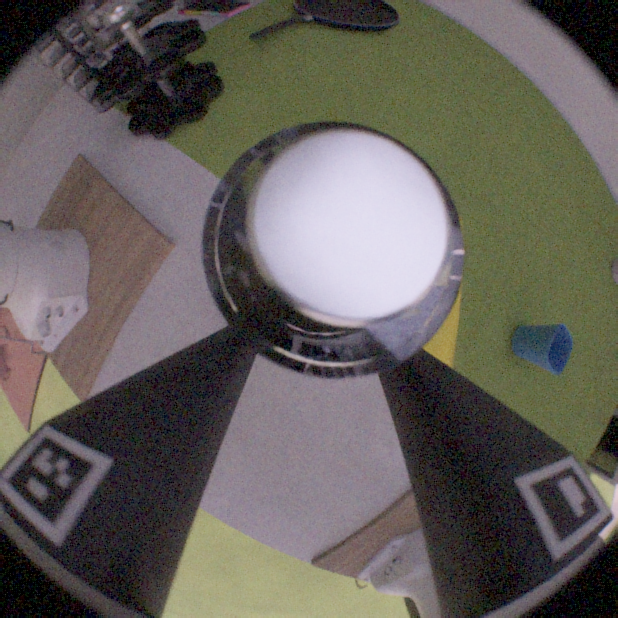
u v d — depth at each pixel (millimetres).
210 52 319
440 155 338
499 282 349
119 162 331
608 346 363
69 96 312
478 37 315
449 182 340
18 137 382
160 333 347
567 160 337
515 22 185
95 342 331
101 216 321
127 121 326
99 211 321
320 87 329
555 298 353
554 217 345
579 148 335
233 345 81
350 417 357
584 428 374
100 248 324
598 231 347
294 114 332
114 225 323
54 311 287
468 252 346
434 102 332
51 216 318
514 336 345
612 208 344
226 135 332
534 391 361
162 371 58
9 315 1343
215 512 364
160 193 336
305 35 320
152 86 310
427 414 54
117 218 322
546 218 345
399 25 317
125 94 195
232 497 362
